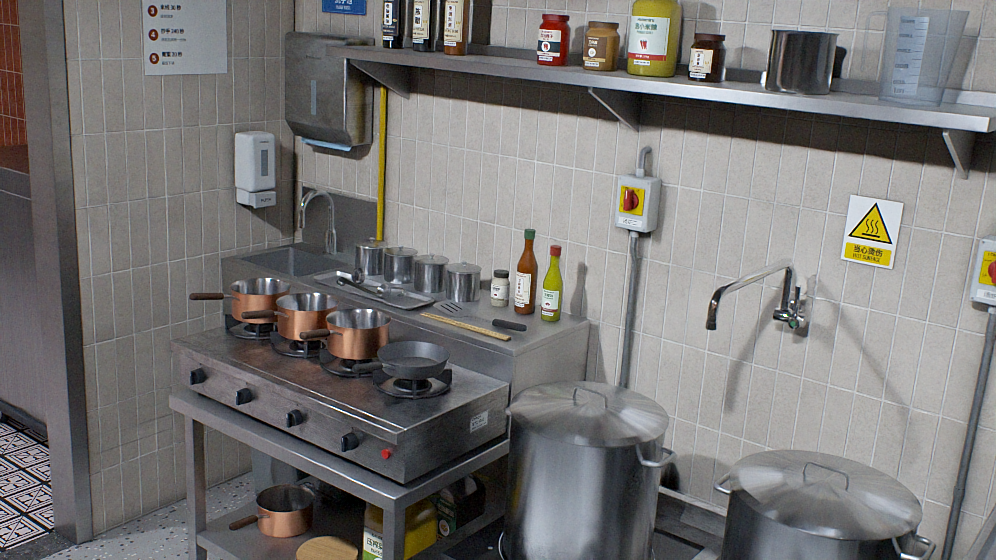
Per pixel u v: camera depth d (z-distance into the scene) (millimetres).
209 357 2551
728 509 1991
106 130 2852
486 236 2980
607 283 2747
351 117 3093
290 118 3224
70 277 2848
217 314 3317
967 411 2222
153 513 3268
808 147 2335
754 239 2458
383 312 2582
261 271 3093
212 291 3280
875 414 2351
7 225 3414
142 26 2874
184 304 3200
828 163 2312
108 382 3033
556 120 2752
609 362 2790
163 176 3037
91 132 2816
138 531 3156
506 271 2823
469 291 2837
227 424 2546
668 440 2717
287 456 2417
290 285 2770
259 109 3279
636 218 2581
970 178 2131
